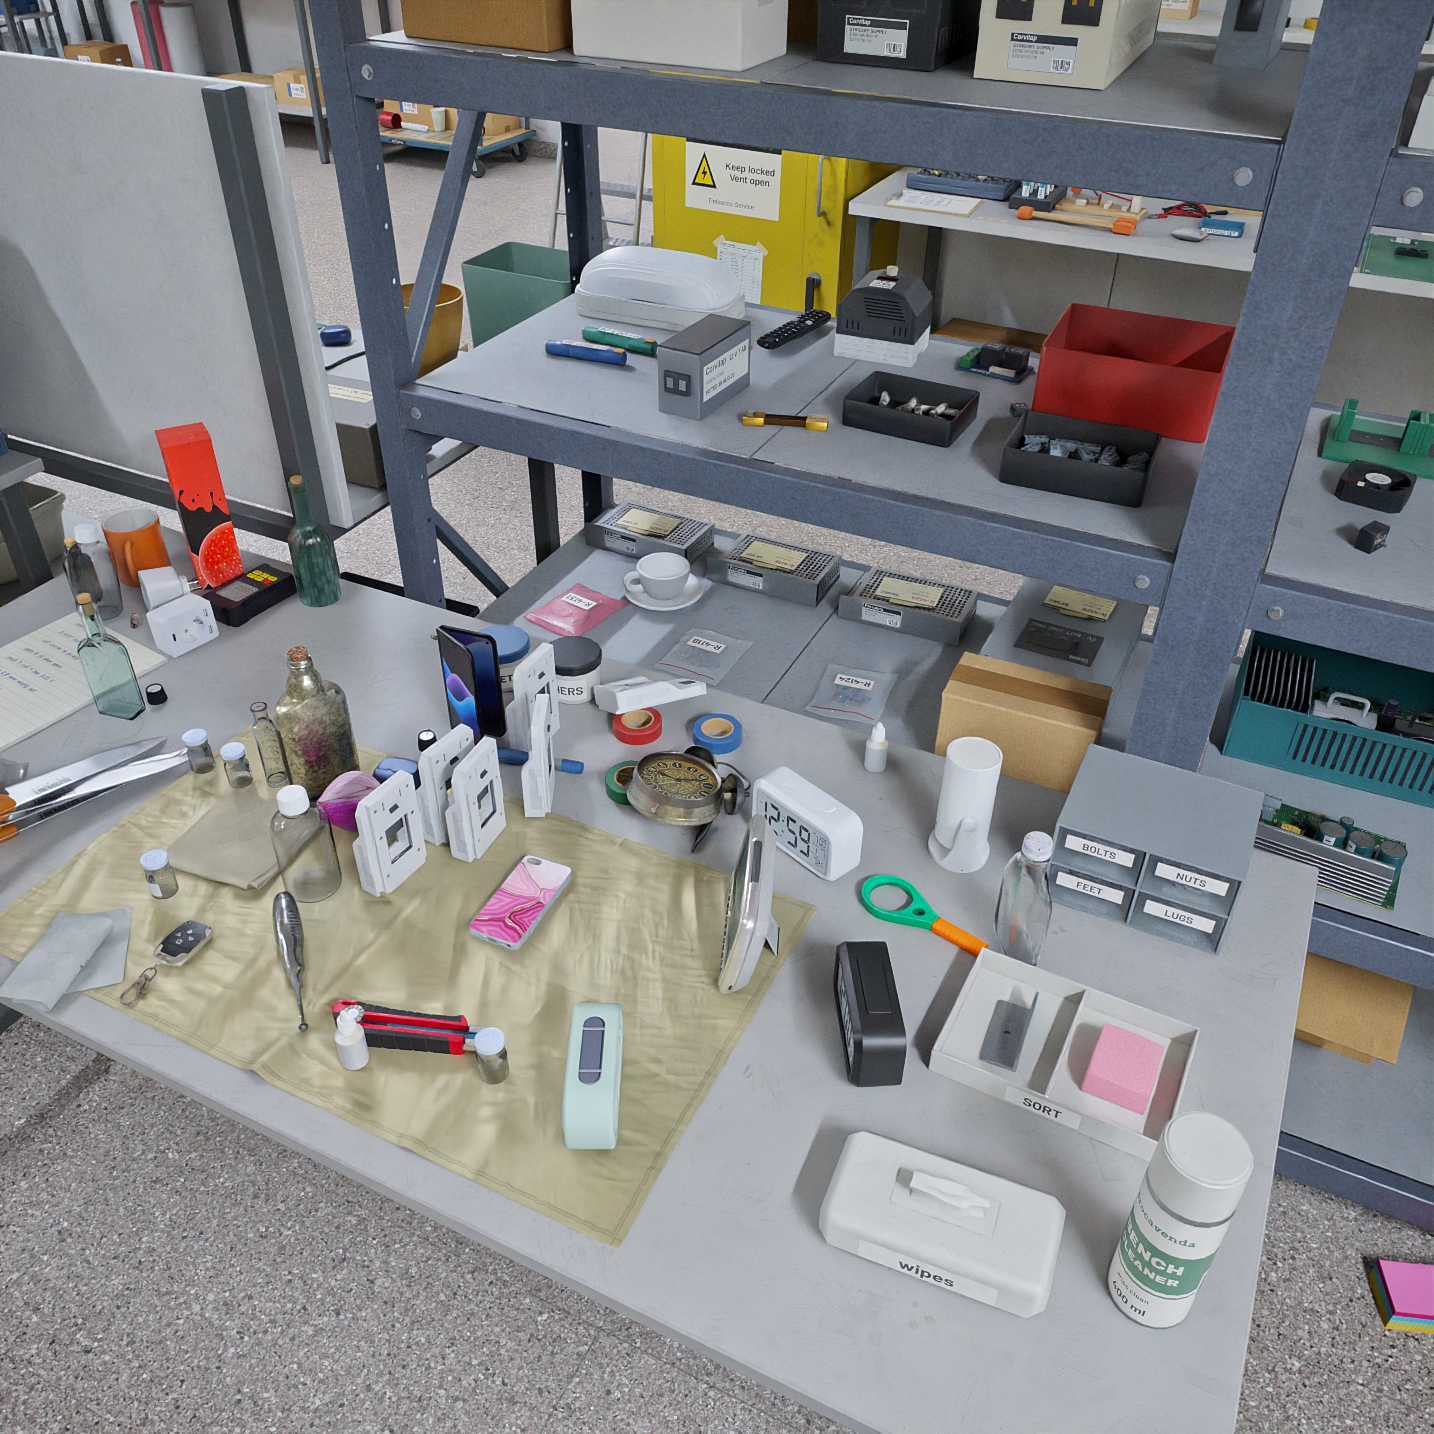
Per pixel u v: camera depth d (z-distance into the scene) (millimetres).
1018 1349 982
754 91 1358
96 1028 1220
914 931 1338
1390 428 1733
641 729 1585
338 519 1931
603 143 7561
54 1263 1841
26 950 1298
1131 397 1703
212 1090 1164
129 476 2070
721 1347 980
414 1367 1728
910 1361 973
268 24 7594
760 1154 1118
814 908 1362
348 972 1270
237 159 1592
